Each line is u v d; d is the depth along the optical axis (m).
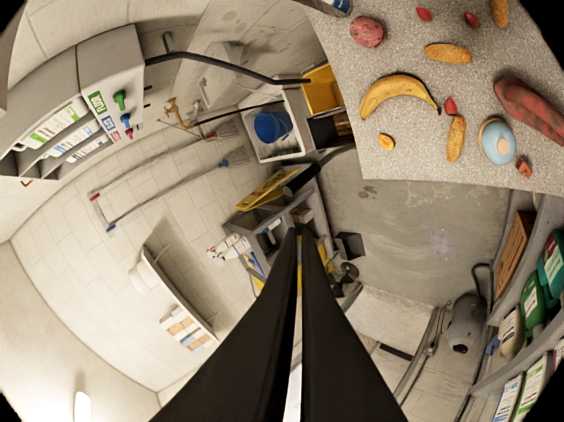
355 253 1.776
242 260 1.718
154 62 0.302
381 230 1.402
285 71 1.036
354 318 2.413
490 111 0.113
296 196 1.804
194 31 0.340
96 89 0.200
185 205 1.393
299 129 1.217
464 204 0.746
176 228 1.364
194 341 1.285
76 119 0.241
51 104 0.129
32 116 0.101
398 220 1.228
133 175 1.110
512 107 0.065
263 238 1.900
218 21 0.335
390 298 1.646
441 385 0.554
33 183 0.371
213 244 1.575
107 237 1.017
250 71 0.462
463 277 0.874
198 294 1.517
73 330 0.735
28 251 0.516
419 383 0.692
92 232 0.935
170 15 0.228
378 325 2.023
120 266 1.087
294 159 1.786
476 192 0.648
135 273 1.008
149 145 1.153
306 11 0.233
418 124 0.234
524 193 0.310
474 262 0.768
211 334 1.347
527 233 0.257
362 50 0.227
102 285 0.981
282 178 1.507
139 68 0.238
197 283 1.506
